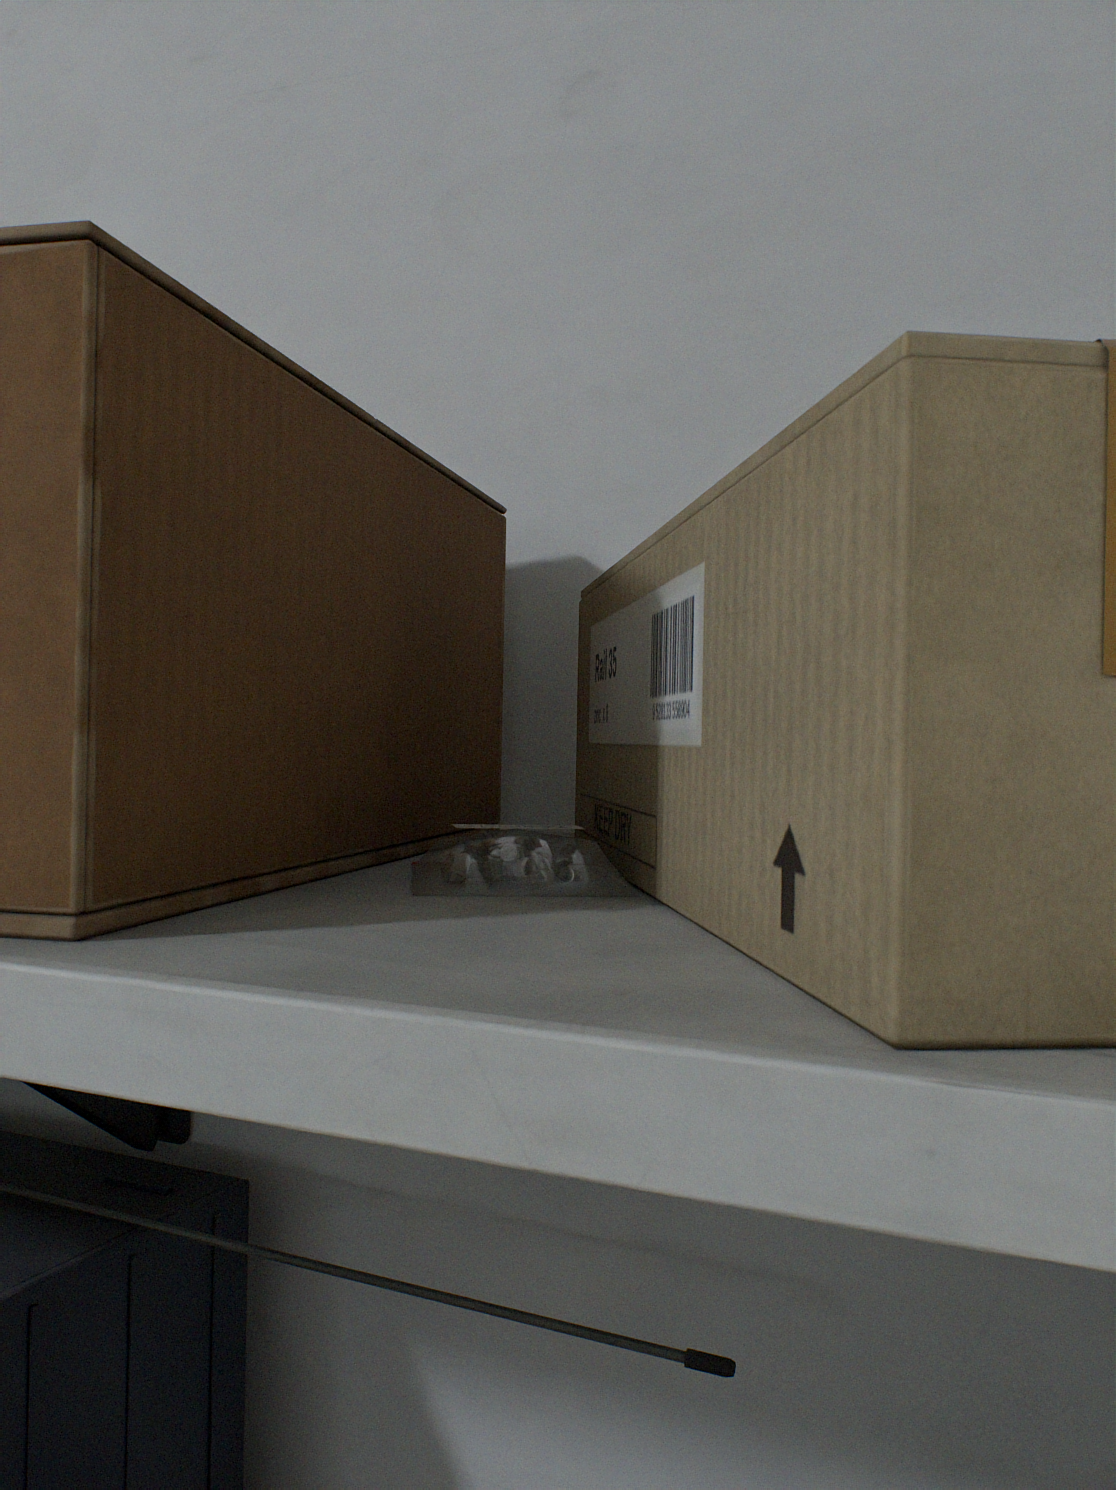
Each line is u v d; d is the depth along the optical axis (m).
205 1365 0.548
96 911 0.250
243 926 0.267
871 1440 0.502
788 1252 0.516
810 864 0.199
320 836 0.351
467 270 0.584
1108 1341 0.466
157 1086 0.205
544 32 0.569
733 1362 0.414
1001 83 0.487
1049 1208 0.149
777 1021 0.185
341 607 0.363
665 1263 0.538
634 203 0.549
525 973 0.219
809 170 0.518
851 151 0.511
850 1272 0.506
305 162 0.622
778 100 0.523
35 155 0.698
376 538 0.388
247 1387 0.628
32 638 0.243
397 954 0.236
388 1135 0.187
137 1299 0.508
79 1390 0.483
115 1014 0.209
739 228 0.530
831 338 0.513
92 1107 0.590
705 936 0.265
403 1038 0.186
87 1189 0.557
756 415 0.526
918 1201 0.155
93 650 0.245
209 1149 0.640
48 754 0.243
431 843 0.445
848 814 0.183
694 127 0.538
